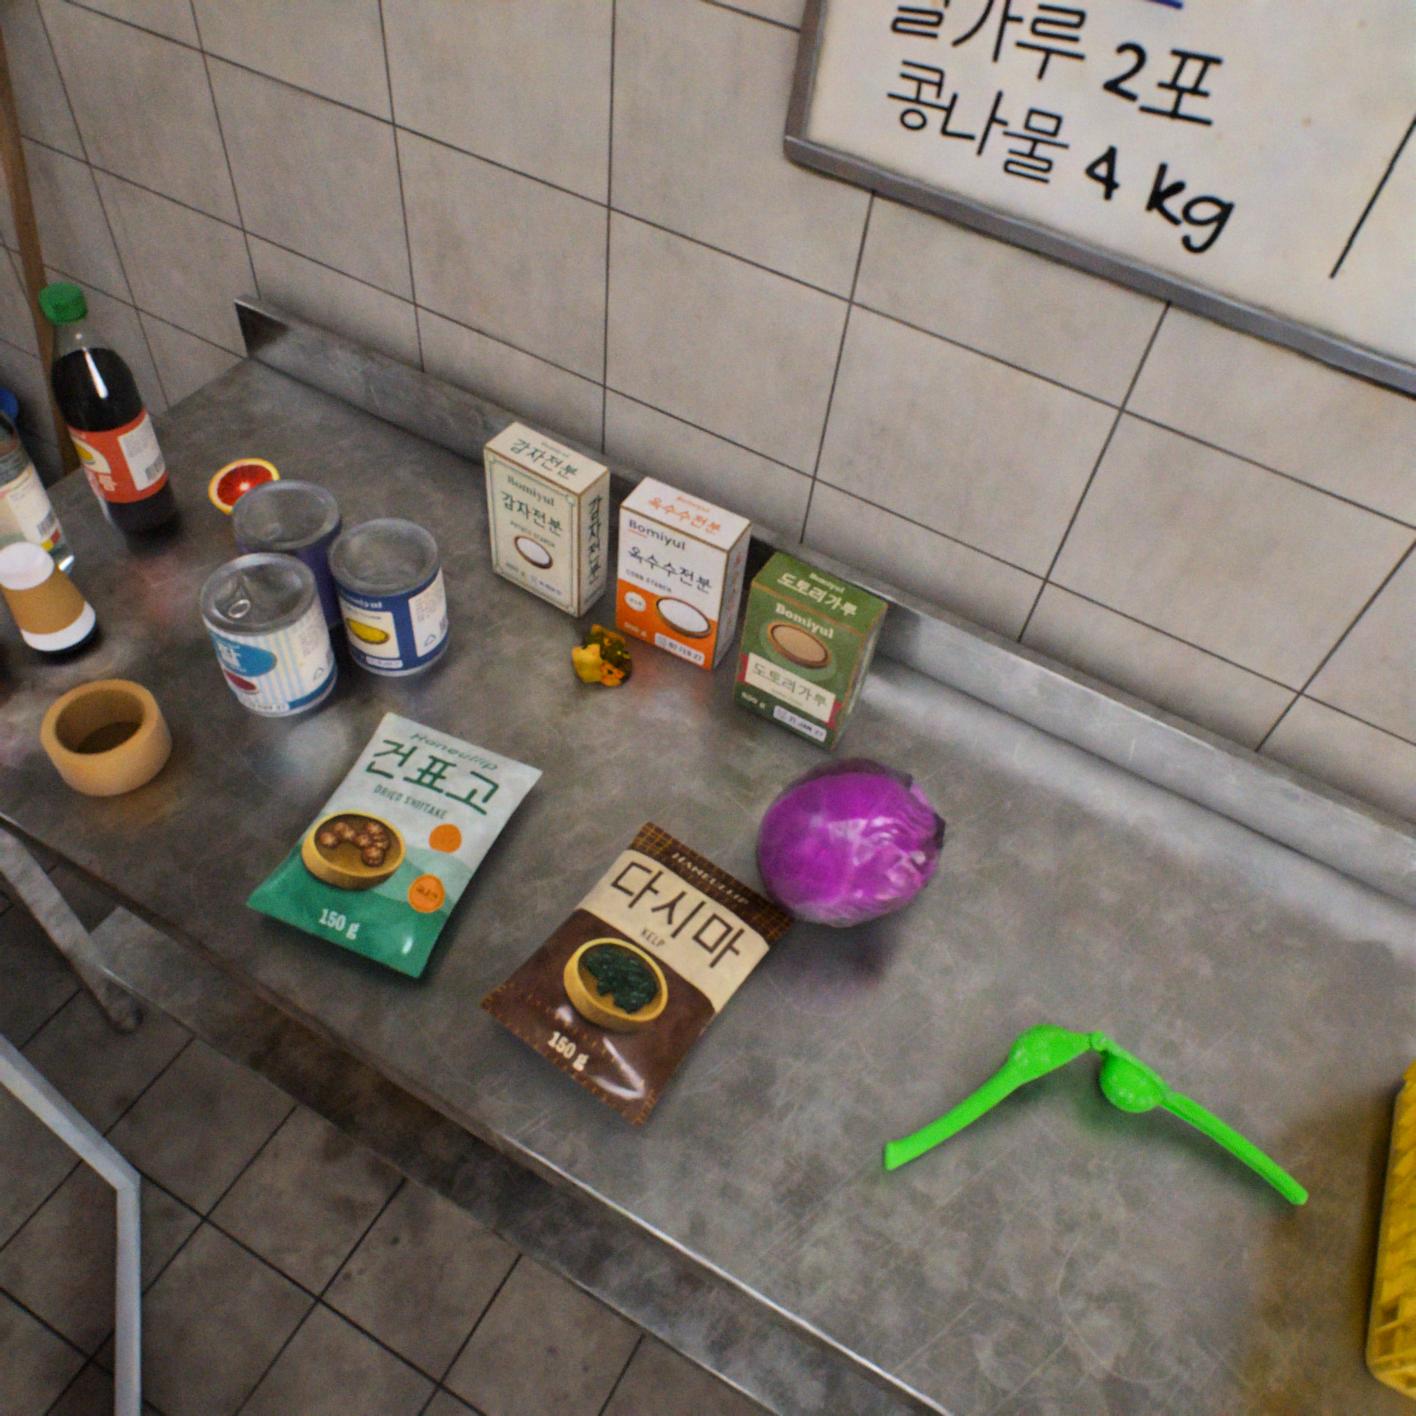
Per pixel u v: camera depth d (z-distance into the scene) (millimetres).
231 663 1026
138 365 1628
